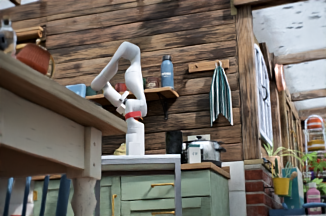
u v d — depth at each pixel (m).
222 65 3.727
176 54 3.873
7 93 1.153
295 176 3.654
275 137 4.737
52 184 3.372
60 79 4.112
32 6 4.345
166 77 3.715
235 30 3.782
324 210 3.514
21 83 1.120
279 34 4.550
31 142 1.222
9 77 1.083
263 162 3.534
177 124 3.747
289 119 5.801
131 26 4.035
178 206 2.608
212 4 3.880
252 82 3.657
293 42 4.736
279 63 4.990
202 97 3.739
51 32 4.234
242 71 3.696
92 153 1.472
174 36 3.910
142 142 2.858
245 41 3.740
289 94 6.067
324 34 4.605
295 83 5.844
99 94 3.983
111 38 4.062
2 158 1.581
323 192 4.233
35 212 3.362
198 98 3.746
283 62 4.981
